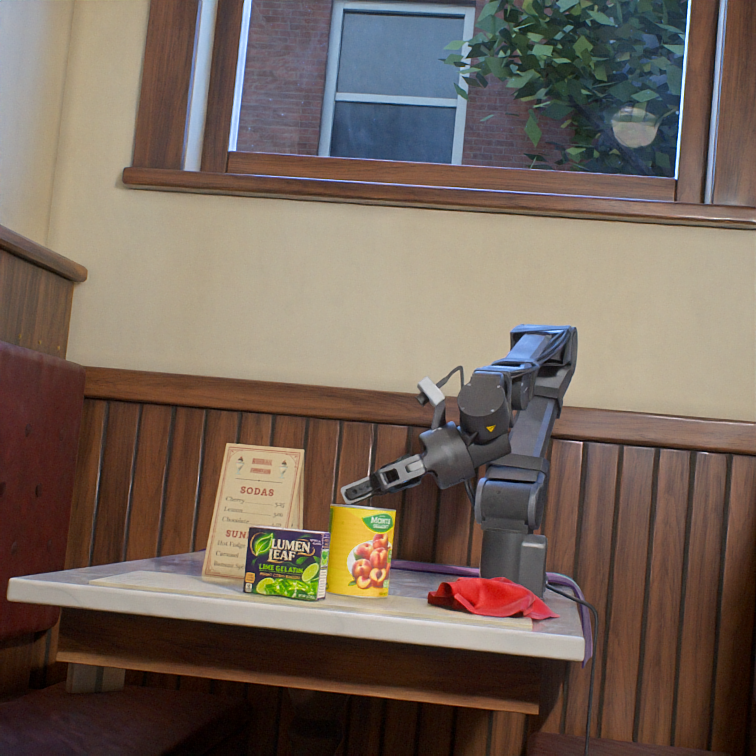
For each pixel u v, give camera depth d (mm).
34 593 1391
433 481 2480
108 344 2582
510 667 1387
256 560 1430
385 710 2454
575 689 2416
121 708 2206
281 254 2558
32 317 2387
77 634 1443
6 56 2363
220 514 1643
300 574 1412
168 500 2536
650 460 2438
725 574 2404
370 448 2500
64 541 2469
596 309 2479
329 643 1411
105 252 2600
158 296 2579
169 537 2529
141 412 2559
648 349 2461
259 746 2473
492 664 1389
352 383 2519
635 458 2441
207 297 2567
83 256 2604
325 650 1411
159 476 2542
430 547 2470
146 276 2585
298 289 2548
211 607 1368
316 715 1567
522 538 1760
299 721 1574
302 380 2531
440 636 1339
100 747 1892
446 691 1392
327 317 2536
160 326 2573
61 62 2612
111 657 1437
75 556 2547
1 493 2162
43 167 2567
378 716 2453
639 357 2461
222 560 1624
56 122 2612
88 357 2584
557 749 2199
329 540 1428
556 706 2417
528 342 1845
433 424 1654
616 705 2405
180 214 2589
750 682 2384
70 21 2640
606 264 2484
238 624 1365
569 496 2449
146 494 2542
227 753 2334
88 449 2563
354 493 1601
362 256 2539
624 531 2432
